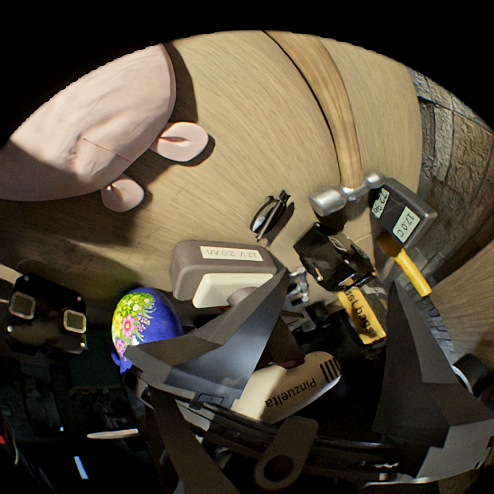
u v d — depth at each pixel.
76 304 0.161
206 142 0.086
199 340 0.064
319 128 0.089
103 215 0.108
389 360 0.065
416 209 0.131
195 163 0.103
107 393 1.510
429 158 0.108
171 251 0.186
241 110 0.067
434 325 0.420
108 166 0.065
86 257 0.136
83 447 1.516
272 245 0.239
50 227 0.082
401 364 0.052
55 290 0.133
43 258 0.101
